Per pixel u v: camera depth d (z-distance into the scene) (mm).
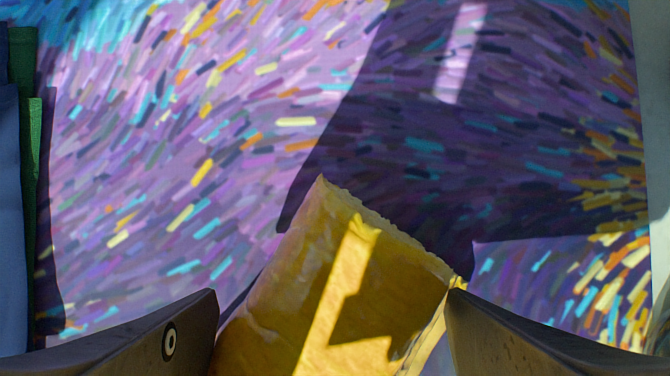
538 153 164
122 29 174
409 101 167
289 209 167
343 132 167
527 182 163
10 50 174
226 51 171
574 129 163
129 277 168
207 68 171
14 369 53
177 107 171
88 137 172
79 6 176
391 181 166
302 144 168
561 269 161
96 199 171
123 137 172
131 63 173
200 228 168
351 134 167
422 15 169
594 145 163
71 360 69
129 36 174
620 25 165
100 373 71
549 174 163
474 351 113
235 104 170
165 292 167
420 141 166
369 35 169
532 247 162
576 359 70
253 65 171
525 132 164
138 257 169
